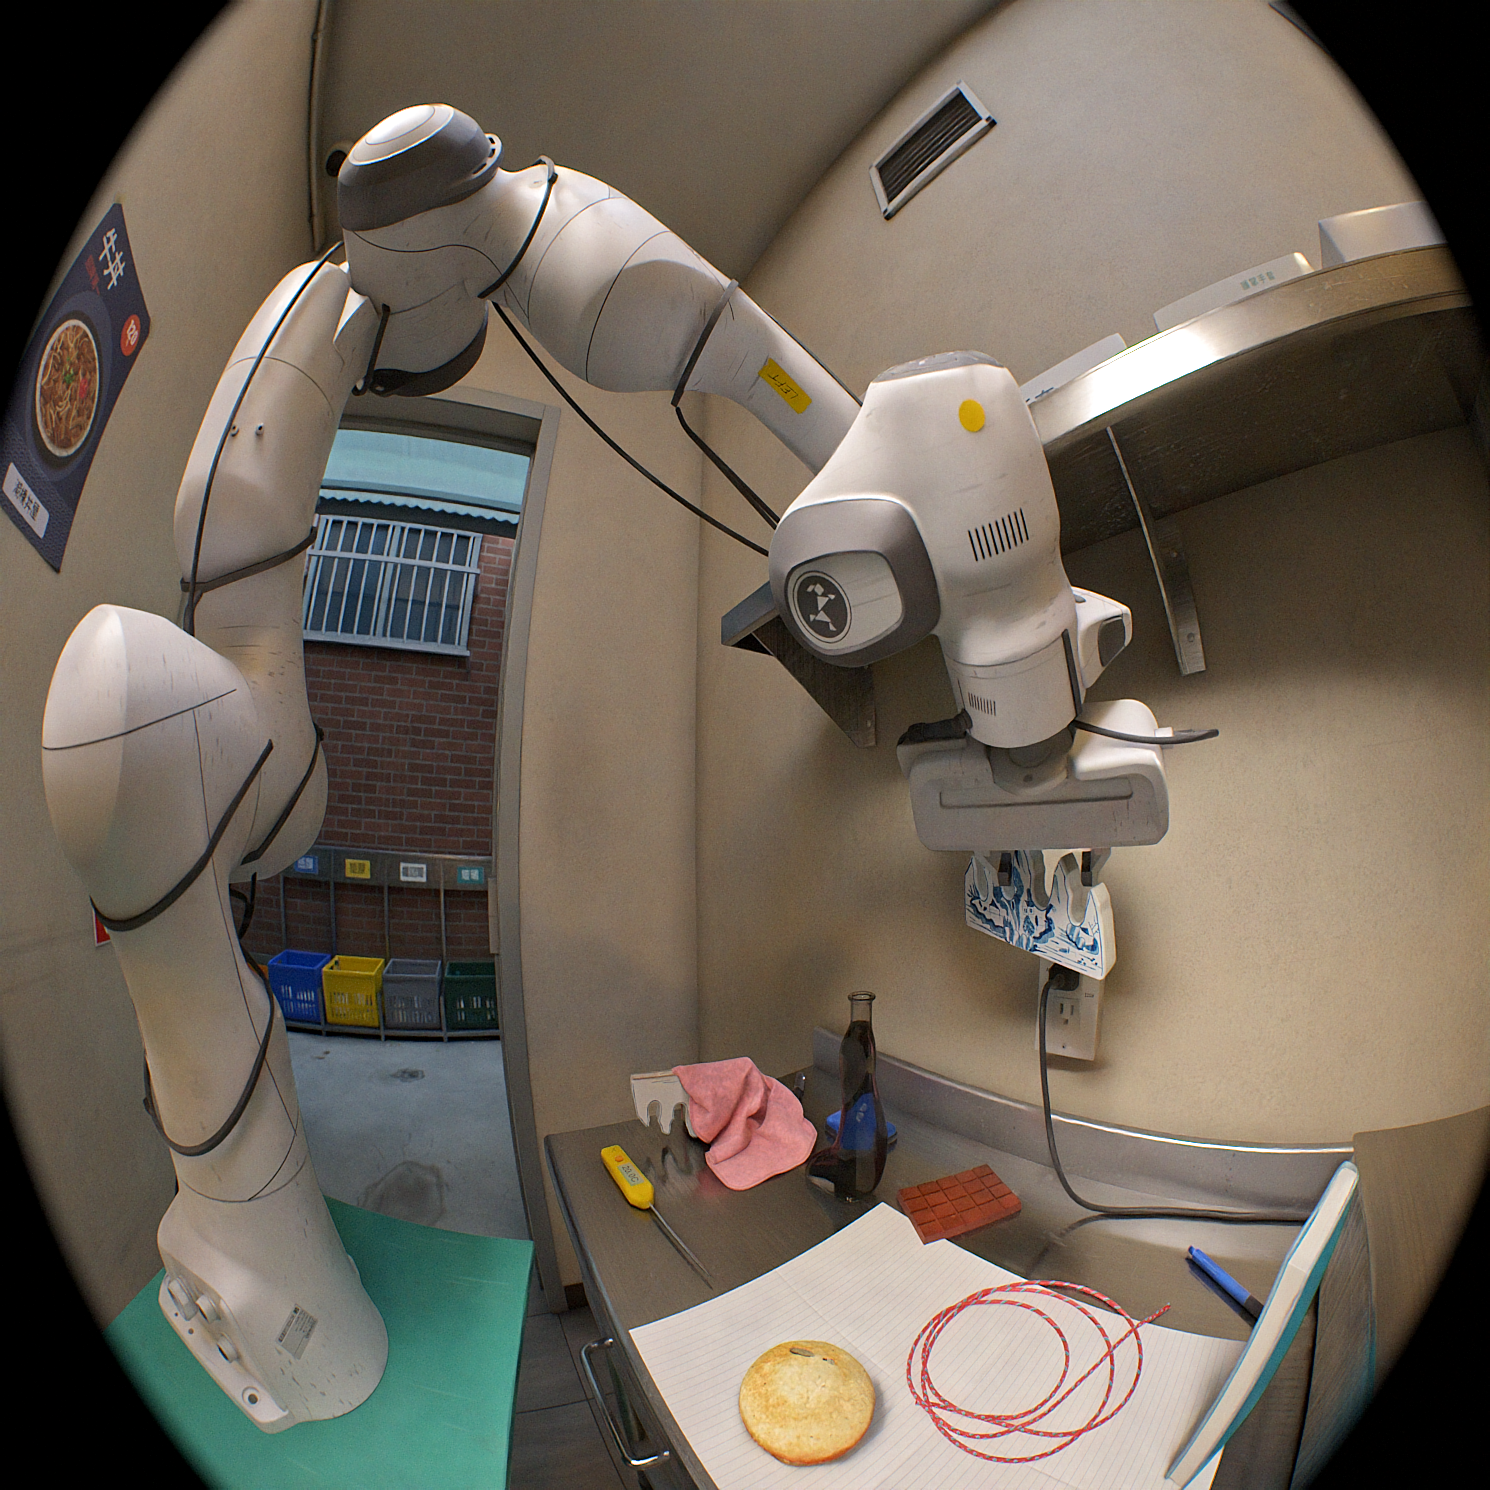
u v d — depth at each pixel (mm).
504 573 3287
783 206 993
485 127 591
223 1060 102
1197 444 249
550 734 1068
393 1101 1581
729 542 1186
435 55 329
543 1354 685
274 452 142
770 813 969
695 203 975
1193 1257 176
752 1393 167
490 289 217
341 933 2350
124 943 58
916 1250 333
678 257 223
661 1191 441
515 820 995
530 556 1058
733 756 1108
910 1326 248
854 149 771
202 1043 92
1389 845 132
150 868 73
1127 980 379
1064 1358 166
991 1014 523
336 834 2411
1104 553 424
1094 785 256
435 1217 1026
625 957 1117
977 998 544
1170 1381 92
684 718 1275
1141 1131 317
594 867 1099
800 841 881
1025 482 183
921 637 247
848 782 782
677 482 1327
